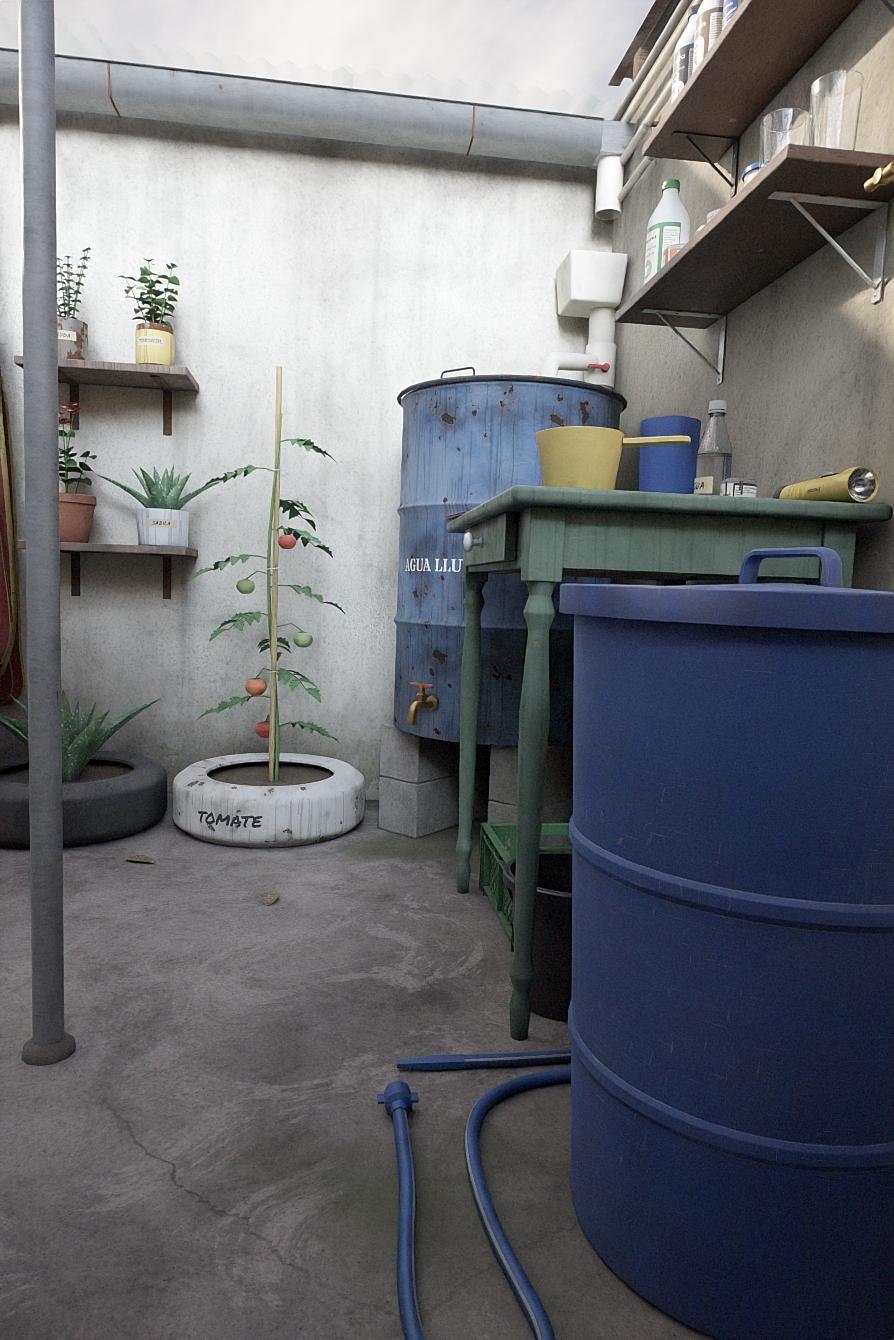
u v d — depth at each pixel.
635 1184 0.816
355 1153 1.024
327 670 2.639
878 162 1.168
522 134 2.378
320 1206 0.935
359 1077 1.182
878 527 1.277
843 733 0.680
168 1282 0.827
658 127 1.752
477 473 2.018
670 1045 0.772
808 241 1.418
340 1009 1.368
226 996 1.397
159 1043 1.249
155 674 2.578
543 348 2.614
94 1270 0.838
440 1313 0.803
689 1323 0.791
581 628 0.855
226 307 2.490
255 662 2.610
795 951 0.711
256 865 2.042
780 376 1.577
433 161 2.516
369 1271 0.849
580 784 0.871
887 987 0.712
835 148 1.160
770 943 0.716
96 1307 0.796
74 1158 0.997
